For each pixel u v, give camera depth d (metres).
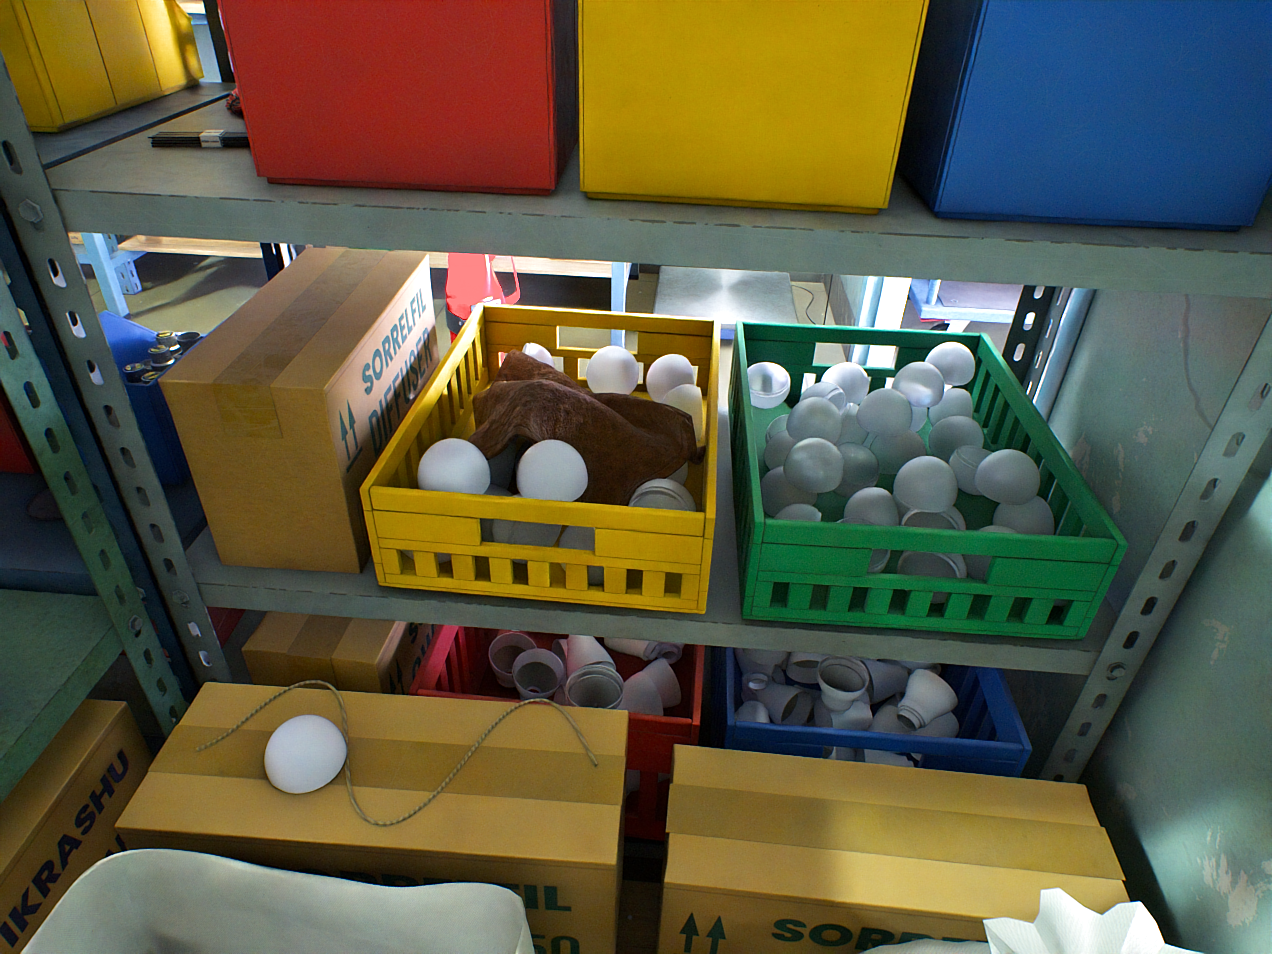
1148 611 0.721
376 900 0.609
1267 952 0.589
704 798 0.734
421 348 0.928
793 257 0.550
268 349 0.725
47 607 0.738
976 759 0.826
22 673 0.676
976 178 0.543
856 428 0.903
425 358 0.946
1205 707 0.673
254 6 0.518
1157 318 0.780
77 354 0.634
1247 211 0.544
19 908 0.671
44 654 0.693
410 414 0.797
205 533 0.829
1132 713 0.777
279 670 0.877
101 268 2.232
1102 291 0.887
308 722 0.688
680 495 0.775
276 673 0.880
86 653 0.695
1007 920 0.393
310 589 0.767
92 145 0.660
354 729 0.736
